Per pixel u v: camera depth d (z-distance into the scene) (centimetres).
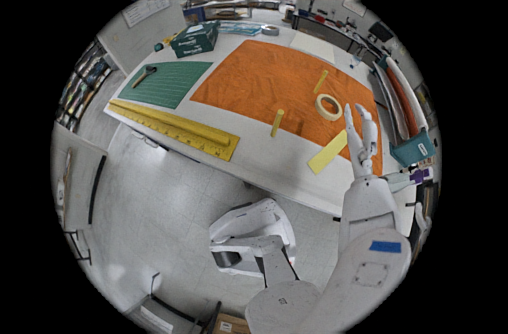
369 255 6.1
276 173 35.2
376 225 9.5
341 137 37.7
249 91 42.8
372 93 45.7
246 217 80.6
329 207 32.2
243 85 43.7
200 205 118.9
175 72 48.2
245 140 37.8
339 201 32.4
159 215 115.5
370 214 10.9
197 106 41.7
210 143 37.2
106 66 200.5
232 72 46.1
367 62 140.7
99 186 122.8
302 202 33.1
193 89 44.2
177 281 94.1
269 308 13.9
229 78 45.0
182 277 96.3
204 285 94.6
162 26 109.5
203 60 50.0
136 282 85.4
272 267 34.7
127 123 41.9
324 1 72.6
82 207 86.3
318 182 34.2
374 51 84.7
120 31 51.9
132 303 65.6
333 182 34.0
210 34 45.6
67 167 50.4
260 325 9.6
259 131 38.5
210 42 47.0
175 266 100.0
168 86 45.5
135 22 60.9
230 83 44.2
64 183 45.4
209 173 127.1
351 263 6.7
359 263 6.1
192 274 98.3
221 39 56.8
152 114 37.9
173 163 130.5
